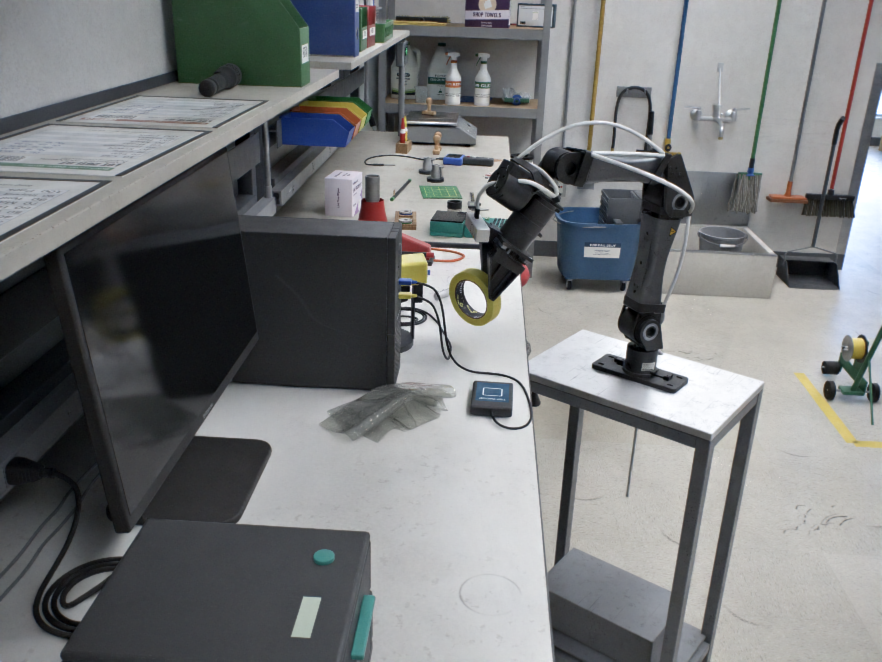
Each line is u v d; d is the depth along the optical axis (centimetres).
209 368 116.7
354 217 255.5
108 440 87.0
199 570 78.1
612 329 419.8
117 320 90.1
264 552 80.8
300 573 78.1
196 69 169.7
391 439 132.8
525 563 105.4
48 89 124.9
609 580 203.3
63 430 115.5
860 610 233.6
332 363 146.1
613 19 475.2
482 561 105.5
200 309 114.3
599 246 456.4
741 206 502.1
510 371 157.5
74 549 105.2
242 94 157.6
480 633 93.8
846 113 481.4
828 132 491.8
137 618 72.0
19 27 116.4
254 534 83.4
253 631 71.0
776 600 236.4
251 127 132.6
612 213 455.4
